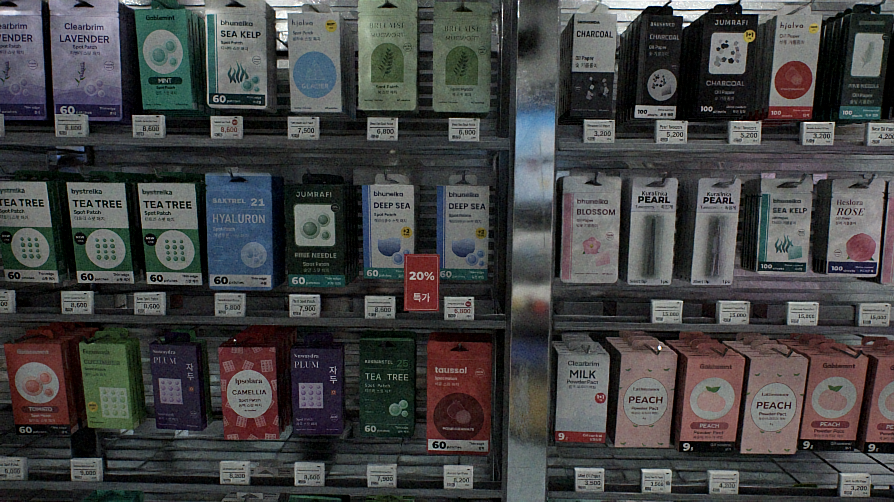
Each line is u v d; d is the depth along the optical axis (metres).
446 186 0.991
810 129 0.917
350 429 1.334
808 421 1.046
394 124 0.927
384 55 0.971
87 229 1.023
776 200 1.001
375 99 0.980
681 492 0.986
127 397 1.055
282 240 1.078
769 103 0.988
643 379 1.036
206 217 1.005
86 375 1.055
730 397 1.024
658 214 1.004
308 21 0.986
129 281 1.042
